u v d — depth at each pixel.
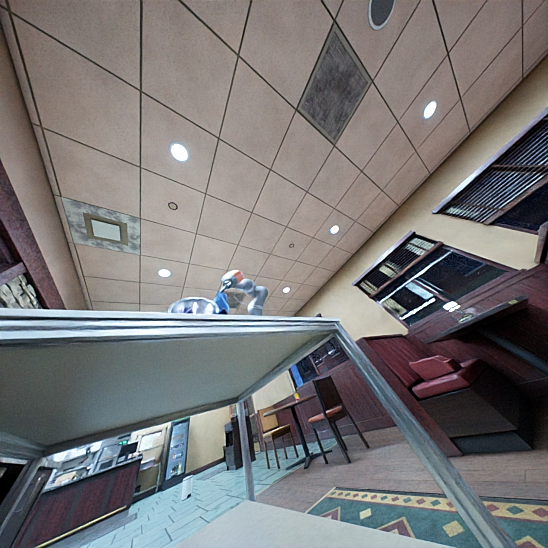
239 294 3.293
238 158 1.675
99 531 2.905
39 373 0.421
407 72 1.566
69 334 0.303
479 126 2.148
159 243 2.078
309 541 0.536
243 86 1.337
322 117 1.628
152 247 2.090
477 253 1.940
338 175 2.103
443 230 2.249
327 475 1.594
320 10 1.182
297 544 0.543
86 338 0.315
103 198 1.599
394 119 1.823
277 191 2.028
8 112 1.041
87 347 0.401
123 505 3.332
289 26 1.194
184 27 1.082
